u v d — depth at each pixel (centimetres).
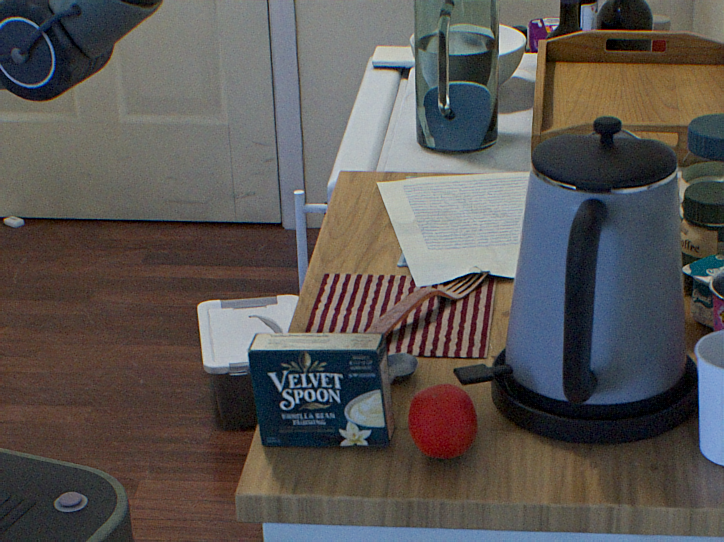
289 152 389.3
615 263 138.4
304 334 141.6
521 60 235.7
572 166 137.3
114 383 337.0
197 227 400.6
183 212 400.5
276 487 139.3
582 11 343.7
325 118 385.9
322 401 141.4
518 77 229.8
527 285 143.0
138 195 399.0
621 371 142.6
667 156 139.4
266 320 329.9
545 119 213.7
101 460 312.5
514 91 225.1
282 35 375.0
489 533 139.5
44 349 349.2
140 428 322.2
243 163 393.1
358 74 380.0
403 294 168.9
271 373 140.6
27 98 170.5
